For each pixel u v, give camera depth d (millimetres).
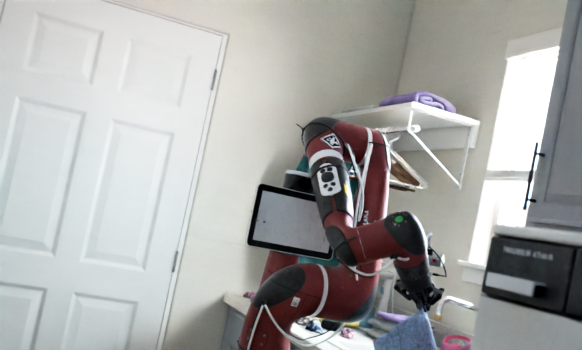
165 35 3292
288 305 1890
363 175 1952
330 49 3605
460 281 2927
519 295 1307
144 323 3303
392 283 3404
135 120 3255
